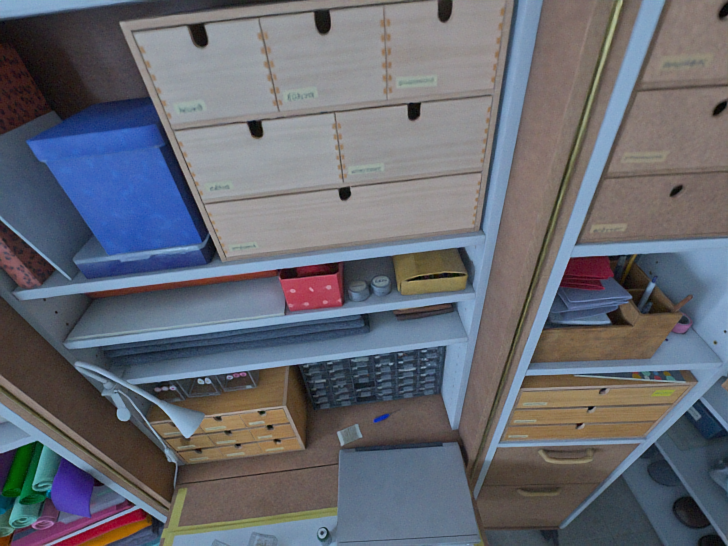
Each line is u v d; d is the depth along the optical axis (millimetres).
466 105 440
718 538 1268
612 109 353
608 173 407
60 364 634
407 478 877
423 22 379
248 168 465
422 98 430
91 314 668
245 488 910
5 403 563
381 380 1030
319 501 874
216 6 556
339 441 987
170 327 629
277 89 408
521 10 377
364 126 445
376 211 526
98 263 530
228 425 854
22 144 532
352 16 370
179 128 425
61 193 575
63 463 700
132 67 598
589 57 322
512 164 480
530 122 421
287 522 842
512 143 463
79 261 541
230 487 914
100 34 564
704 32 315
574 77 333
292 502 877
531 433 832
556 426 808
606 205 434
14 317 559
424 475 879
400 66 405
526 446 873
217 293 686
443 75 415
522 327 572
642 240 466
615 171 405
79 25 553
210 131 430
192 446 905
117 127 422
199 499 897
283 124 433
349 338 745
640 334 605
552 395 721
